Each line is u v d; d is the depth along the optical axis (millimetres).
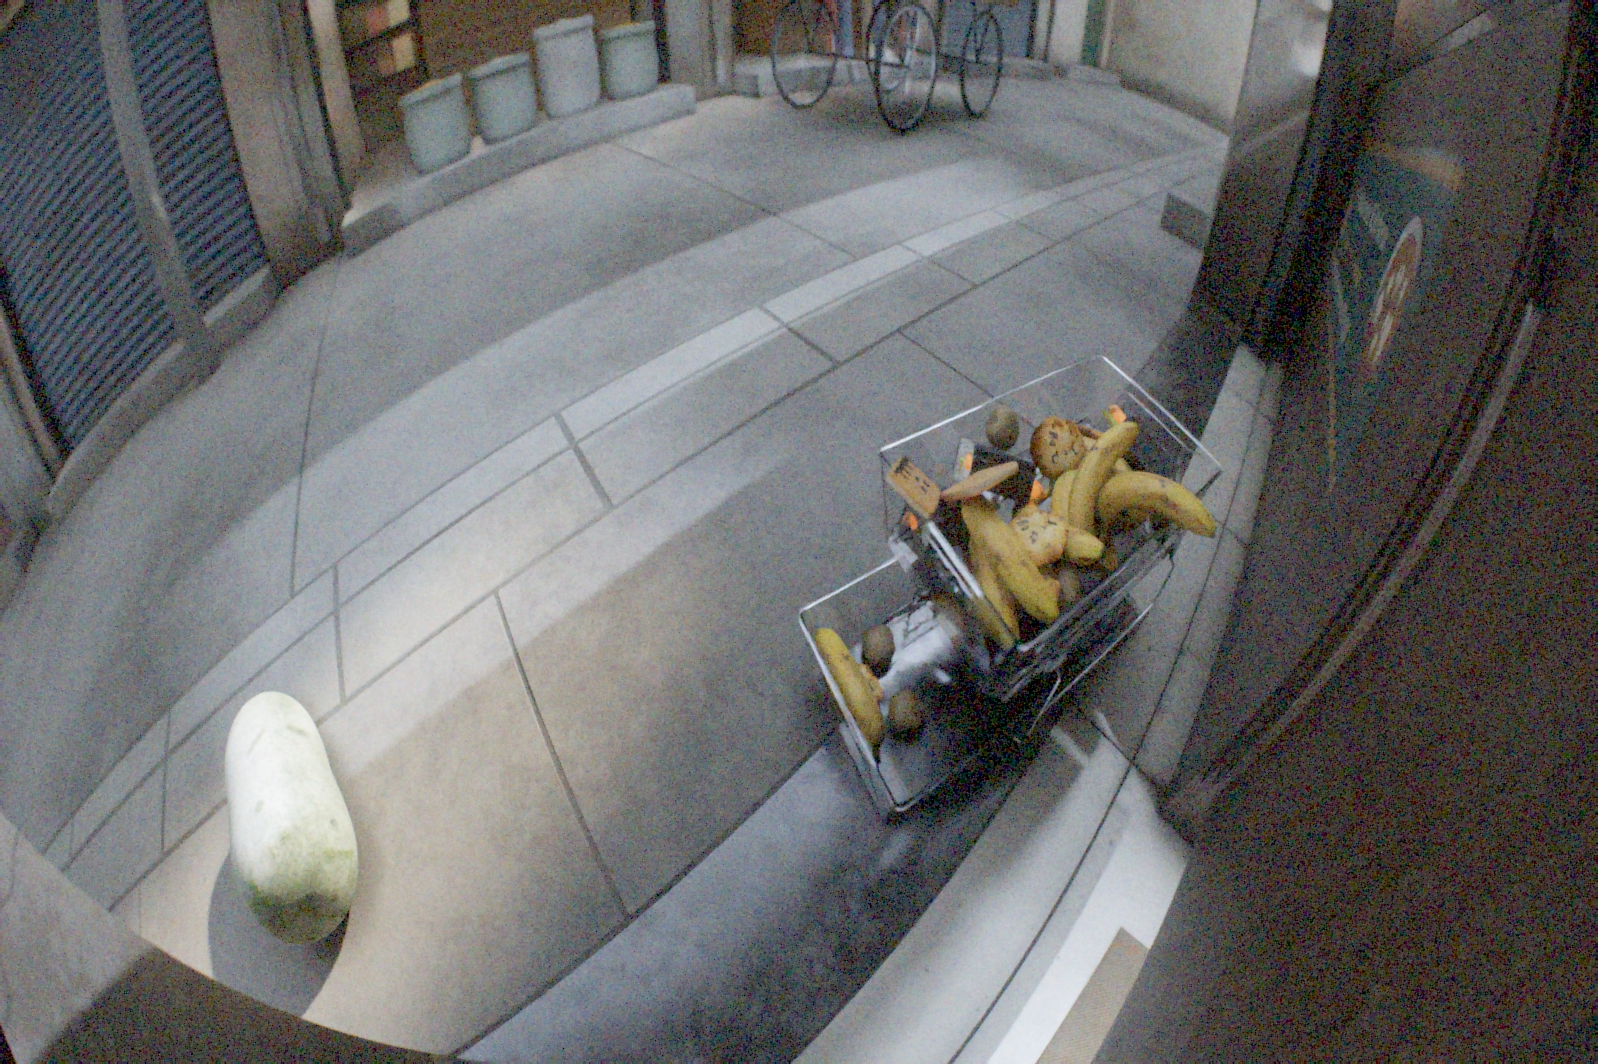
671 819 631
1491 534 145
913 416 1144
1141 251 1915
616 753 681
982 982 507
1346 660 317
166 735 519
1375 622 286
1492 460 157
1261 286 1371
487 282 1643
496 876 556
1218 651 759
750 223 1844
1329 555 412
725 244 1723
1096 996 475
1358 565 323
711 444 1085
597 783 652
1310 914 199
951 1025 479
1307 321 1191
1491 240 158
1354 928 150
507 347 1346
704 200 2024
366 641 751
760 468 1037
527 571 870
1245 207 1287
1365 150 794
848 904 572
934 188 2166
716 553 906
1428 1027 63
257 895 324
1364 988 116
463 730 677
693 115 3203
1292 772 330
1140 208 2339
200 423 1233
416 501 974
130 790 404
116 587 696
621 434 1100
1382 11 714
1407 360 324
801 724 720
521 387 1220
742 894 577
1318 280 1190
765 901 573
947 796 654
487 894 539
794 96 3584
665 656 780
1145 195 2536
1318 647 358
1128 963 492
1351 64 903
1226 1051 195
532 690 730
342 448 1090
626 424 1121
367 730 650
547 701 722
